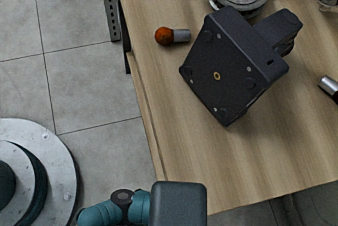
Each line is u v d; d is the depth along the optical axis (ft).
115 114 3.793
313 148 1.245
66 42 4.067
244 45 0.996
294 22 1.144
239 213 3.511
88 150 3.630
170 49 1.349
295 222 3.377
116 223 0.644
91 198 3.461
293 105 1.300
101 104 3.823
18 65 3.919
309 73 1.354
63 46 4.045
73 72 3.936
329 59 1.384
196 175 1.180
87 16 4.214
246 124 1.259
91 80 3.917
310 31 1.425
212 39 1.055
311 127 1.273
